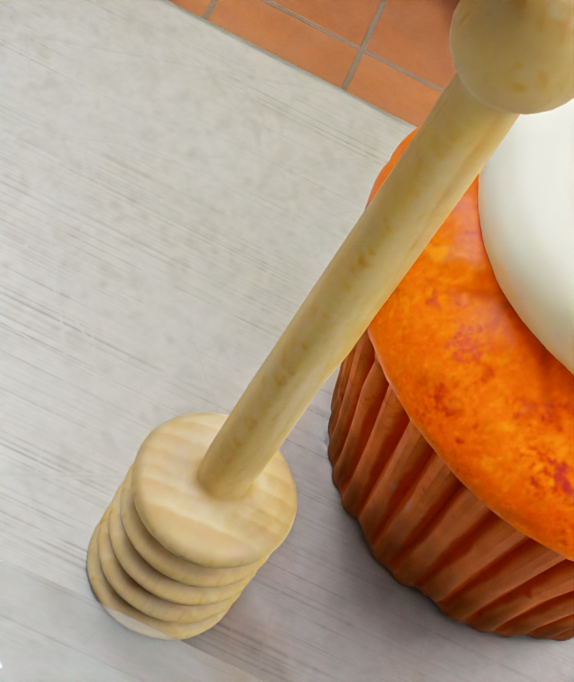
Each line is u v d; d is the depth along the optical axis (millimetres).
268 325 236
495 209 181
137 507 185
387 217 143
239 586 196
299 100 264
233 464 179
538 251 175
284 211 249
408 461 196
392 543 213
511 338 181
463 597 213
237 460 178
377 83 1593
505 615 211
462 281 184
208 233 242
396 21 1653
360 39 1620
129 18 261
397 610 218
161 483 185
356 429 210
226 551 184
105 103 249
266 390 168
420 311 184
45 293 226
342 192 256
